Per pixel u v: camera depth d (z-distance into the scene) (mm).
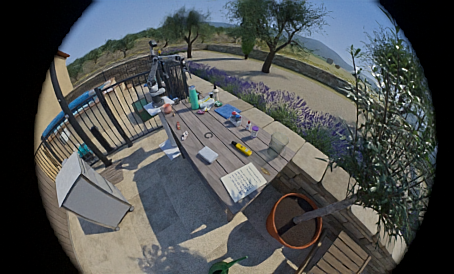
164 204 1192
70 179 370
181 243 939
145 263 694
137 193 1212
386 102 124
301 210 914
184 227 1058
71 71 4130
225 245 983
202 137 803
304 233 773
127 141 1614
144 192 1241
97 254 480
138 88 3542
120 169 1374
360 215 643
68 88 1564
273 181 1432
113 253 617
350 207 721
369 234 526
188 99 1086
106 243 658
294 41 4245
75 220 581
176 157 1664
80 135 819
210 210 1221
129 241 801
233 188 566
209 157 655
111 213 754
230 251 945
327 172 959
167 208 1167
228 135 837
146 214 1068
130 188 1233
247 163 686
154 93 1084
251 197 550
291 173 1119
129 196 1159
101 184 716
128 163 1479
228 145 771
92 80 2144
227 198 538
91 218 508
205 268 801
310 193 1019
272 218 834
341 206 448
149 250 808
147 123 2153
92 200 548
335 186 854
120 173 1332
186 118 941
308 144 1204
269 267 834
